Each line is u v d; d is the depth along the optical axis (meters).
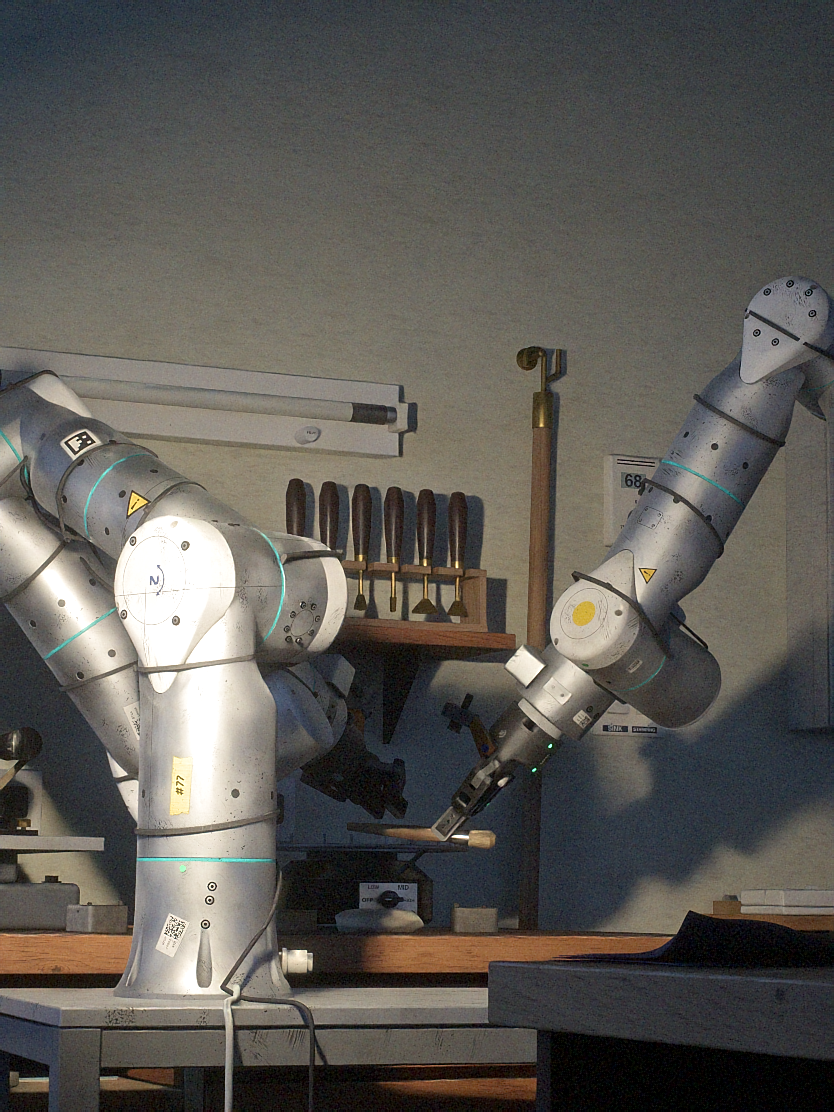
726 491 2.790
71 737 3.297
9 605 2.648
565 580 3.617
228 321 3.451
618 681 2.800
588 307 3.683
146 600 2.317
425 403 3.558
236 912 2.278
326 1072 2.749
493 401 3.602
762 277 3.810
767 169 3.836
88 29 3.417
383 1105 2.749
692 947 1.553
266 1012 2.127
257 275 3.477
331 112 3.550
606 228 3.710
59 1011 2.072
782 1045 1.335
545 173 3.679
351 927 2.893
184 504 2.452
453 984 2.799
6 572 2.628
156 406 3.353
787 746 3.736
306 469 3.474
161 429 3.352
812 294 2.785
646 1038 1.462
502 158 3.653
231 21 3.504
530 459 3.616
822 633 3.671
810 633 3.699
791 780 3.732
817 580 3.691
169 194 3.437
